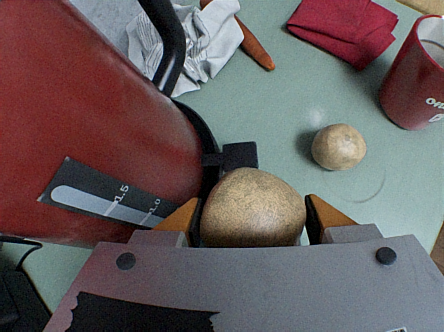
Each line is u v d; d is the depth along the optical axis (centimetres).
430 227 18.4
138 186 12.4
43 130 6.7
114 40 29.6
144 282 5.7
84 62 7.9
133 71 12.1
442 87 14.1
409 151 20.9
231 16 26.8
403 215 19.3
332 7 25.9
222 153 19.8
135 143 11.4
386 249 5.7
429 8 26.2
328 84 24.6
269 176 10.6
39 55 5.9
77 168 8.4
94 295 5.2
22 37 5.2
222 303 5.1
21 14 5.1
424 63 14.2
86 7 23.2
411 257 5.4
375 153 21.5
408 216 19.2
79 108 7.9
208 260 6.4
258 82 26.1
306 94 24.7
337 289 5.1
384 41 24.7
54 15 6.4
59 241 11.1
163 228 9.6
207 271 6.0
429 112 17.3
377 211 19.9
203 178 20.4
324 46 25.2
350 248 6.2
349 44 24.5
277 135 23.8
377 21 24.4
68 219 9.5
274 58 26.8
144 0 14.2
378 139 21.9
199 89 27.1
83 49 7.9
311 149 20.7
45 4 6.0
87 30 8.4
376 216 19.8
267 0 30.4
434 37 16.7
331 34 24.2
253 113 25.0
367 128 22.4
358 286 5.0
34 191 7.3
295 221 9.6
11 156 5.9
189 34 27.4
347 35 23.1
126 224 13.1
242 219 9.2
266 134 24.0
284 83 25.5
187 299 5.2
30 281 23.3
